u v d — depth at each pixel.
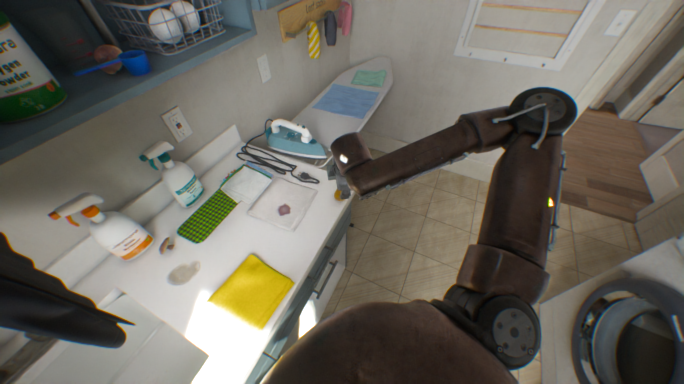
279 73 1.287
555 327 1.297
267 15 1.091
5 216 0.584
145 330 0.879
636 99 2.599
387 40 1.771
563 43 1.345
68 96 0.469
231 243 0.824
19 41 0.389
